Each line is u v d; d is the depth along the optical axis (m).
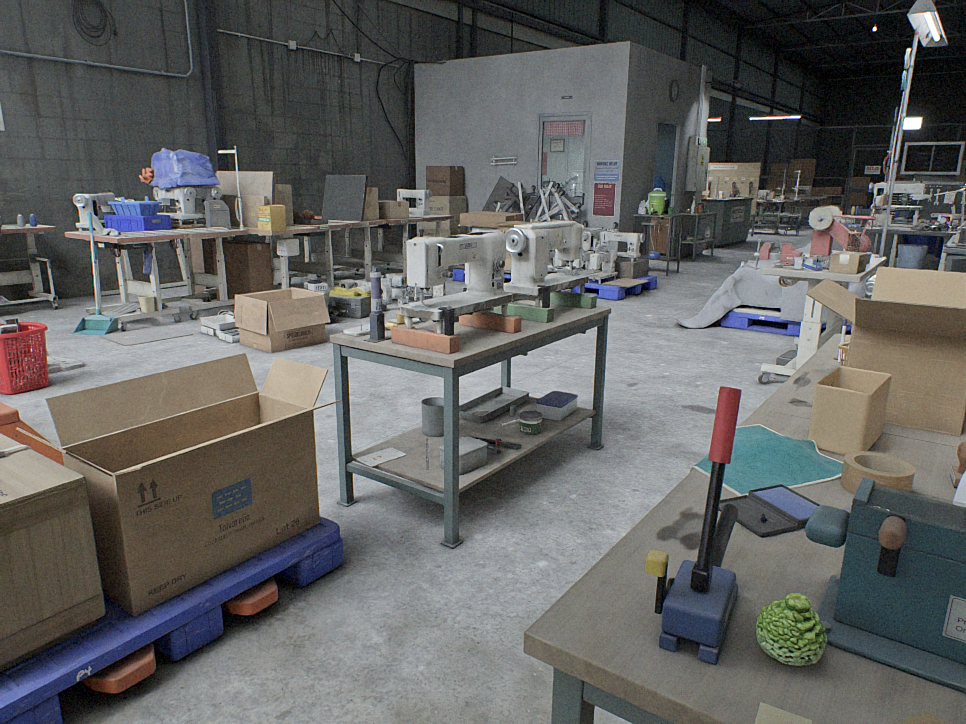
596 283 7.661
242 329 5.341
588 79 9.062
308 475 2.260
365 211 7.716
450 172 10.174
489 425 3.128
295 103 9.165
